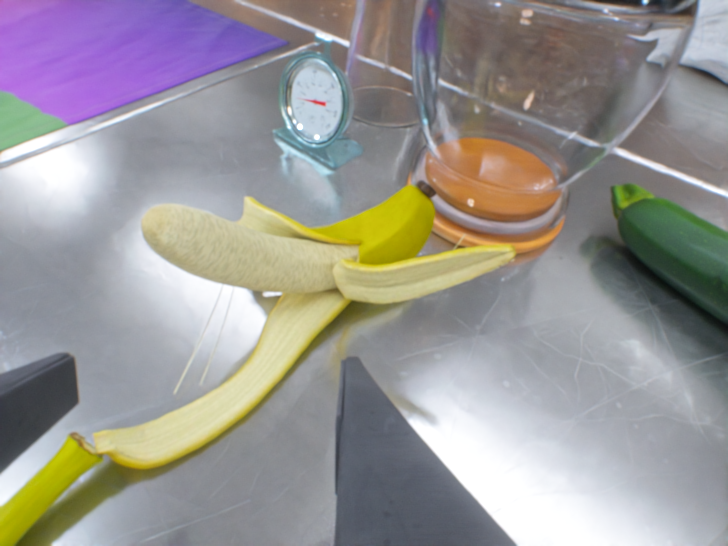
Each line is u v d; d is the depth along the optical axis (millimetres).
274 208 276
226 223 171
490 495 175
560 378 213
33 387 101
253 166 303
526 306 241
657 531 171
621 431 198
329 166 311
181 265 160
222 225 167
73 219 255
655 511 176
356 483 63
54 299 218
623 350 227
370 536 53
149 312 217
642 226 254
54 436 175
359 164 315
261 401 192
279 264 188
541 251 272
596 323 238
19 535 145
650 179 335
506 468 182
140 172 288
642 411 205
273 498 167
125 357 200
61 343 202
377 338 219
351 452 71
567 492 178
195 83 372
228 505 164
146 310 218
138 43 411
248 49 423
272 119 345
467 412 197
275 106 358
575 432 195
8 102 327
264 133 331
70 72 364
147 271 234
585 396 208
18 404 96
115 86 356
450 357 215
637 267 270
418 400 199
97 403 185
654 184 331
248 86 377
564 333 231
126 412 184
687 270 239
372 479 64
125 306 219
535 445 190
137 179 283
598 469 185
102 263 235
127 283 228
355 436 76
